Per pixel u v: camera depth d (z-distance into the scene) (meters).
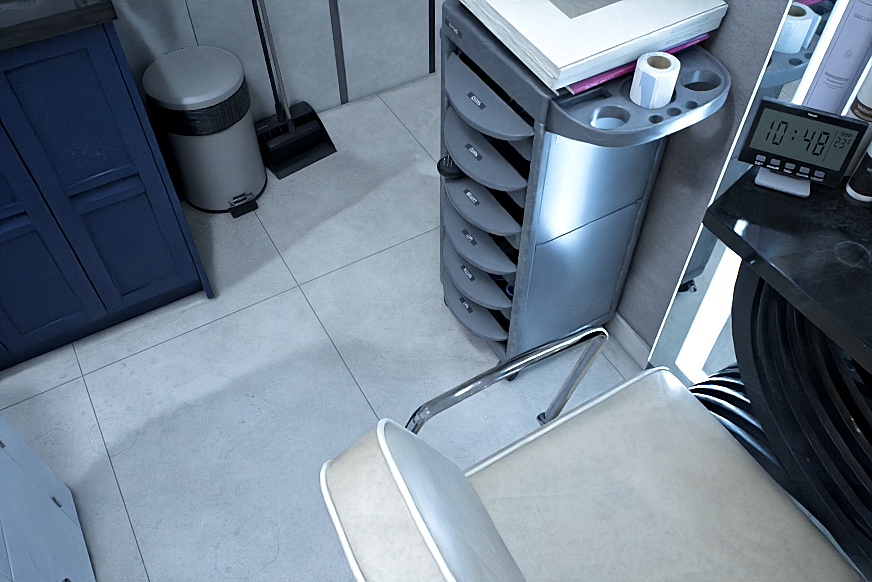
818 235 0.997
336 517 0.789
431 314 2.029
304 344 1.965
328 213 2.277
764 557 1.069
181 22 2.121
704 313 1.568
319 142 2.475
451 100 1.381
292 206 2.297
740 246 1.001
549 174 1.343
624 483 1.145
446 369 1.916
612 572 1.064
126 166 1.635
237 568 1.592
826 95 1.031
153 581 1.575
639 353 1.898
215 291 2.080
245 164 2.197
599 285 1.752
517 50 1.197
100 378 1.897
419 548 0.742
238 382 1.890
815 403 1.217
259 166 2.276
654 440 1.189
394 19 2.488
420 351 1.951
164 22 2.096
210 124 2.019
